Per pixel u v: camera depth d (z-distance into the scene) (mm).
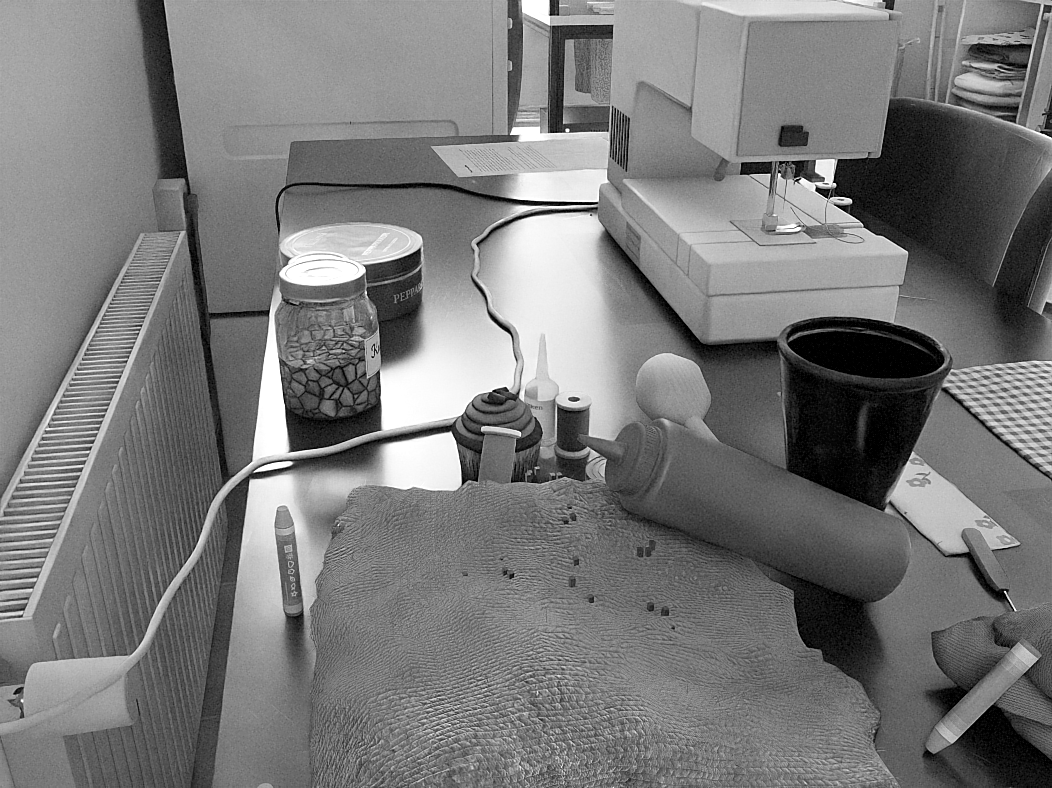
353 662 460
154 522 1103
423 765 399
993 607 601
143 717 974
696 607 558
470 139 1732
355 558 540
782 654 538
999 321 1008
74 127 1261
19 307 1003
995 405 836
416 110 1854
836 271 920
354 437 783
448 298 1052
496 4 1798
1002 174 1254
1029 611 534
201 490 1433
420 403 836
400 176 1503
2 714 651
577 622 498
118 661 669
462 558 526
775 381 879
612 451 545
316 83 1804
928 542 662
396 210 1342
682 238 961
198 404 1449
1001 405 836
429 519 550
